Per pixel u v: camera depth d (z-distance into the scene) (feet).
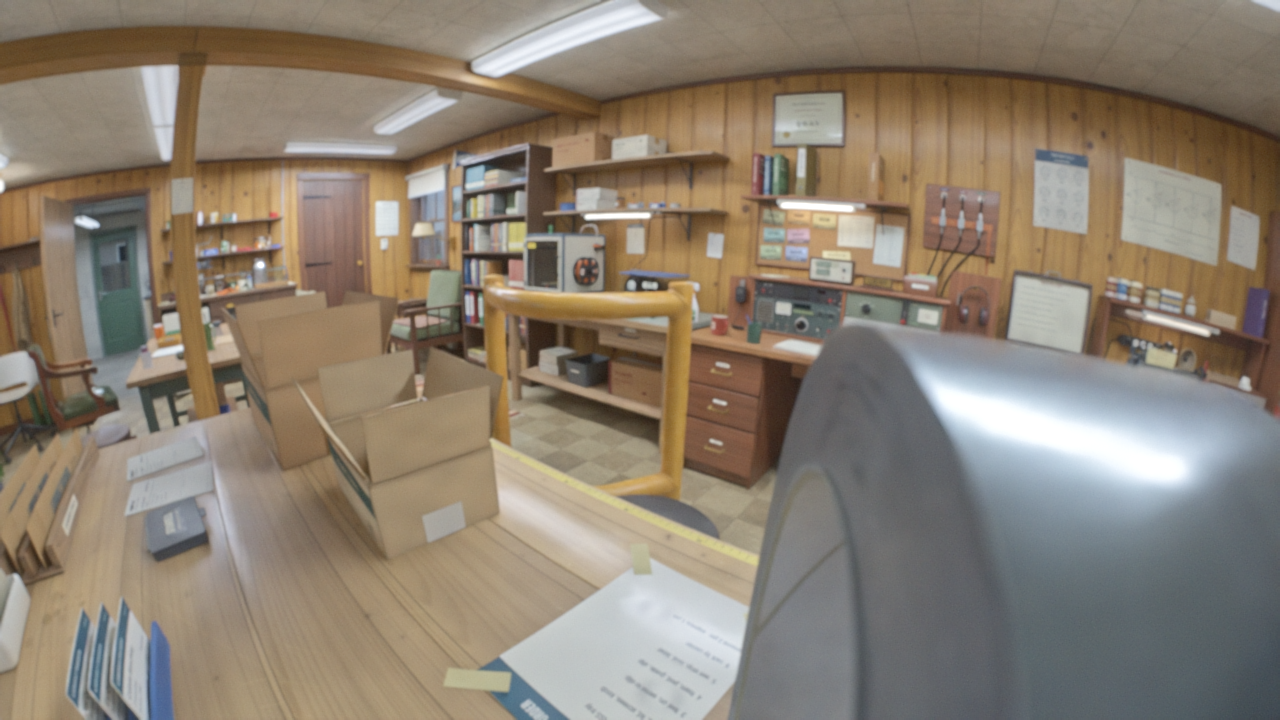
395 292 17.265
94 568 0.784
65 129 3.576
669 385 5.005
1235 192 2.945
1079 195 4.958
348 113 9.044
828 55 6.387
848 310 6.993
